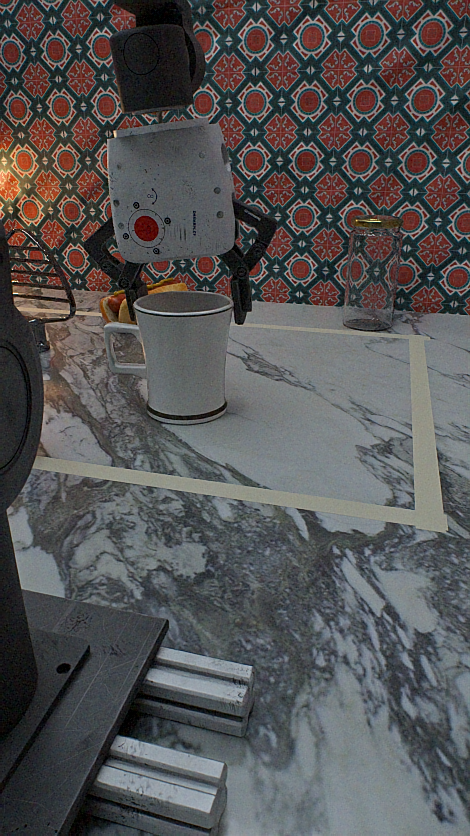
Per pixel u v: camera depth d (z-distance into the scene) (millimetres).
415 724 236
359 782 214
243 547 344
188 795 189
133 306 483
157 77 412
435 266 840
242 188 867
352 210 839
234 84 813
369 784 213
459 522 368
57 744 199
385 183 813
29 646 210
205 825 186
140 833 197
